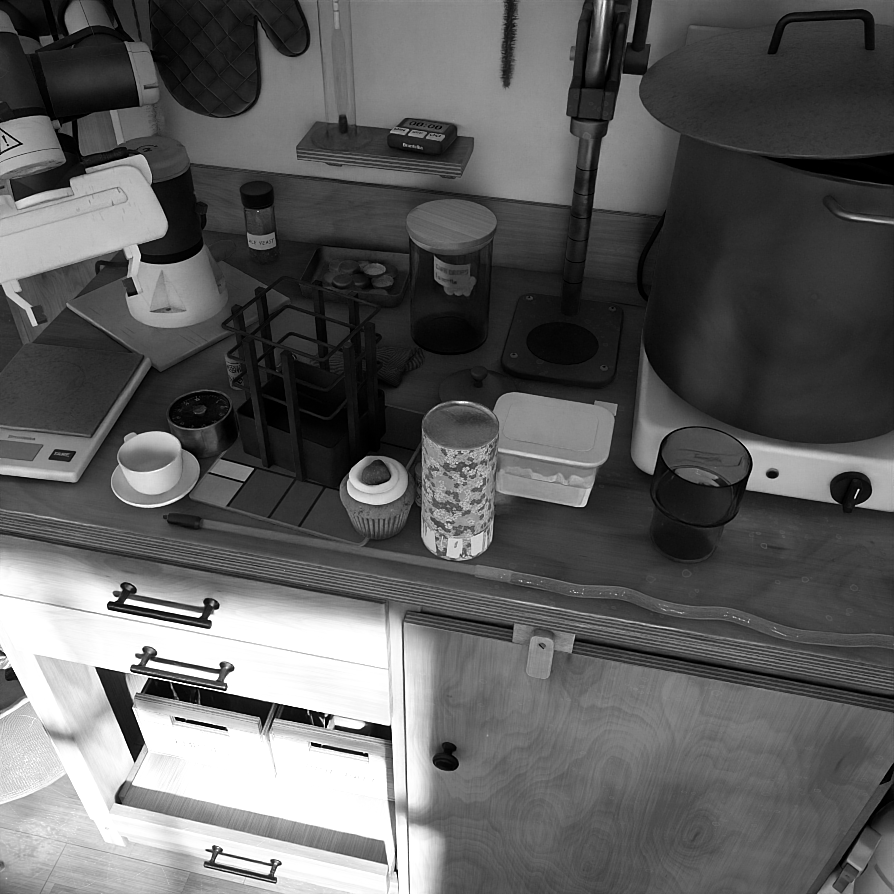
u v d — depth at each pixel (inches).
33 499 37.01
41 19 41.52
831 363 32.26
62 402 40.09
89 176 34.36
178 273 44.36
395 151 45.44
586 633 33.93
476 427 32.20
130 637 41.84
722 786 39.45
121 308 46.77
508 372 43.49
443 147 44.73
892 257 29.36
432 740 42.06
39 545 38.55
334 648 38.91
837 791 37.88
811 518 36.84
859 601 33.71
